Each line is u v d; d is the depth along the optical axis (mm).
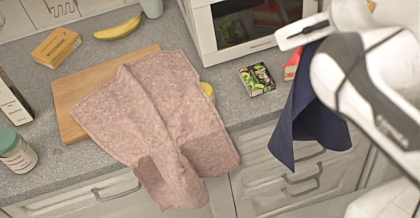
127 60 1236
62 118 1133
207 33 1098
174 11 1376
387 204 588
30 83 1257
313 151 1362
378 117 442
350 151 1452
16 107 1102
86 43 1333
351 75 468
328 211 988
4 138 996
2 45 1378
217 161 1196
